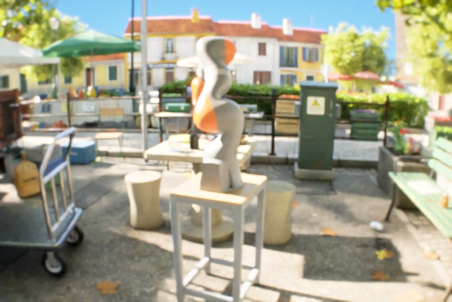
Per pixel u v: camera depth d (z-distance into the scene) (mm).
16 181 3445
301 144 4206
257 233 1998
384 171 3633
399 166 3103
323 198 3598
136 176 2900
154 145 5719
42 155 3659
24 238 1984
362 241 2595
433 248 2352
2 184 3937
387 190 3498
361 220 2998
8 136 2993
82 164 4929
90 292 1945
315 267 2267
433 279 1935
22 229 2110
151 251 2516
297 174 4273
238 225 1594
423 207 2086
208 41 1799
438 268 2057
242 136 2855
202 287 2072
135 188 2804
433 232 2627
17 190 3429
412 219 2938
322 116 4071
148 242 2657
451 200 2170
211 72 1751
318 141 4158
